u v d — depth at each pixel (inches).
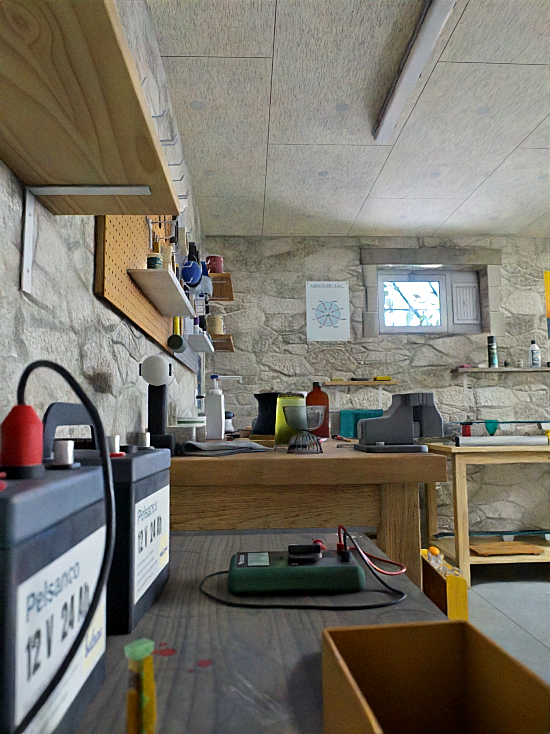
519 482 142.97
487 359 145.89
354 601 21.84
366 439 44.68
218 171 108.18
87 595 13.67
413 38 68.93
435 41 67.68
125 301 48.23
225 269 145.12
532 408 145.11
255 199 122.27
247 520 40.41
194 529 40.18
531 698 9.71
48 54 18.36
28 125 22.80
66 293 35.42
